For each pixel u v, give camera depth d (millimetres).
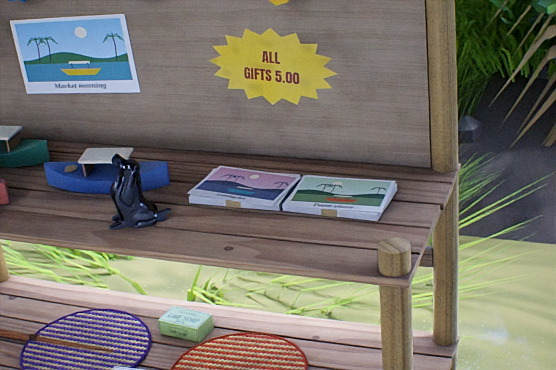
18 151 1732
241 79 1653
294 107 1646
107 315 1932
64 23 1719
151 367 1781
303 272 1370
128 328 1888
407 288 1345
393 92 1572
